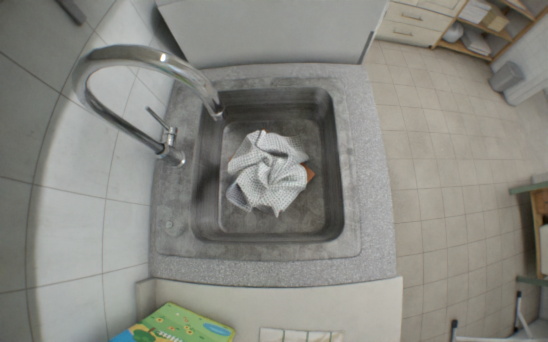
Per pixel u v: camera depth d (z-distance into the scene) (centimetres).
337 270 41.0
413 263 121.2
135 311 33.1
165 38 47.0
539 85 111.9
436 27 140.3
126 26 31.0
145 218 42.7
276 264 41.6
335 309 38.7
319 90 53.5
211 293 39.9
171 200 45.1
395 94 155.9
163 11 35.2
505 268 113.5
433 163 139.6
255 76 54.0
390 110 151.6
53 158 19.4
